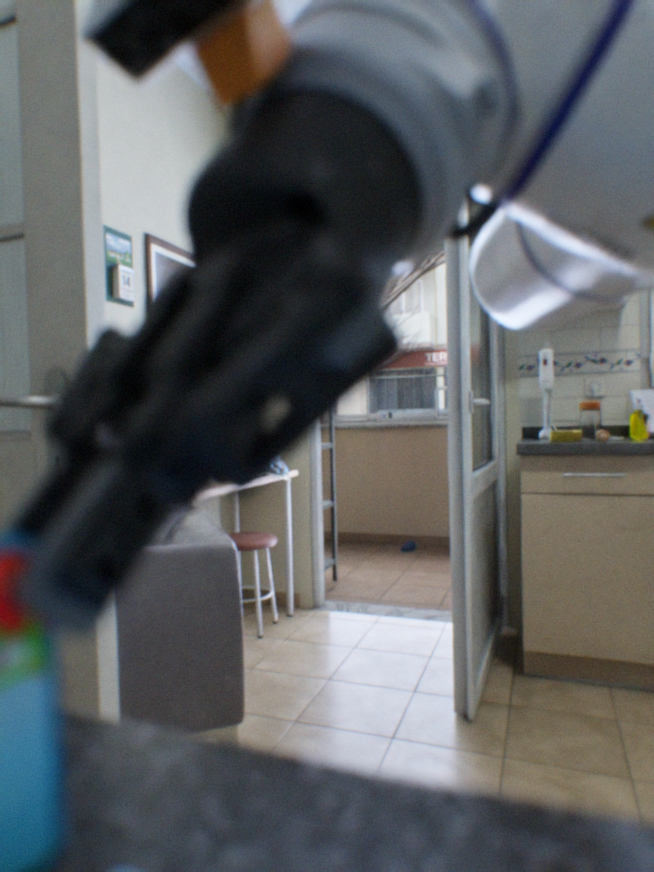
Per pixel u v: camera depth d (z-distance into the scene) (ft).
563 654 7.107
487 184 0.870
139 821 0.506
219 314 0.526
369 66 0.606
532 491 7.170
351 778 0.559
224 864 0.454
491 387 8.887
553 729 6.174
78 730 0.660
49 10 2.853
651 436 7.567
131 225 8.121
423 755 5.758
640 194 0.790
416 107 0.617
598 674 7.172
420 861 0.453
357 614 9.966
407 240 0.669
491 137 0.726
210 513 9.932
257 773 0.571
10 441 3.060
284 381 0.445
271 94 0.657
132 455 0.463
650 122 0.745
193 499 0.499
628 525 6.813
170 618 4.335
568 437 7.379
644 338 8.465
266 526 10.579
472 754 5.754
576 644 7.051
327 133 0.588
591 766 5.510
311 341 0.442
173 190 9.063
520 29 0.733
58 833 0.460
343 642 8.729
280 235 0.593
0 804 0.432
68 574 0.422
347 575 12.472
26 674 0.444
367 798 0.529
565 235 0.911
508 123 0.764
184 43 0.618
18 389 3.095
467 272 6.308
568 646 7.083
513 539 9.091
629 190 0.792
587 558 6.978
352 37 0.614
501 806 0.514
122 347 0.589
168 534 5.862
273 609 9.584
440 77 0.622
